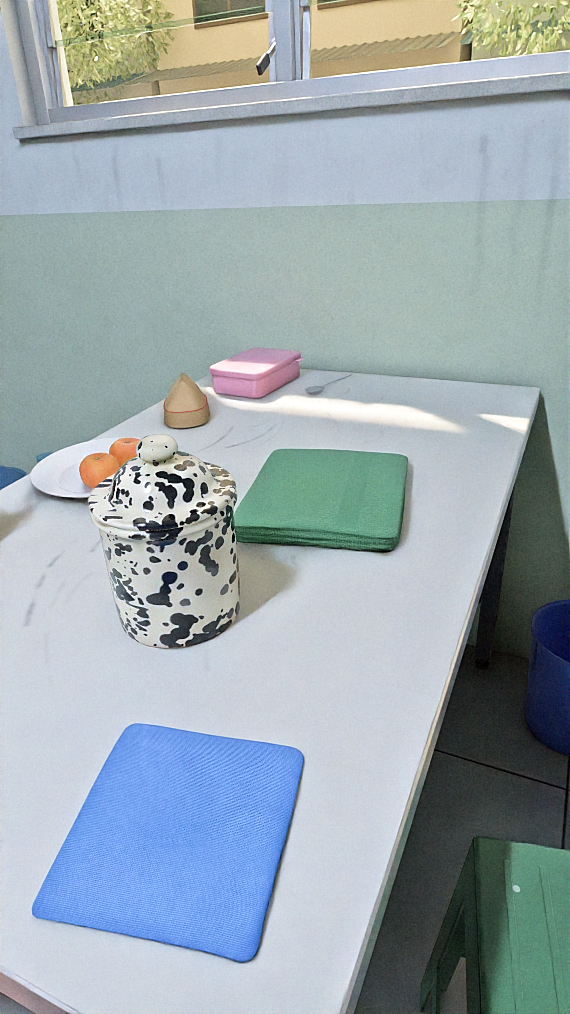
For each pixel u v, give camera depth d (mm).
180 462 628
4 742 562
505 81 1134
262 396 1368
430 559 787
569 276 1251
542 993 622
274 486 915
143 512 600
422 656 634
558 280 1262
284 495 885
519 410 1231
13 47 1540
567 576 1535
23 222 1737
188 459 637
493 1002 617
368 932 409
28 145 1625
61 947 408
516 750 1425
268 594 738
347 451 1016
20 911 430
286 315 1537
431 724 557
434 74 1237
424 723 558
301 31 1329
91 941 411
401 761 524
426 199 1296
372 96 1232
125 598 644
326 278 1456
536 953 653
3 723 581
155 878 437
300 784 509
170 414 1227
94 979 391
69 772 530
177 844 457
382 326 1451
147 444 611
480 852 752
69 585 775
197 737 545
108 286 1715
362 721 563
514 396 1304
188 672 629
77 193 1628
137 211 1579
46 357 1923
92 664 647
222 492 632
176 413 1223
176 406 1224
